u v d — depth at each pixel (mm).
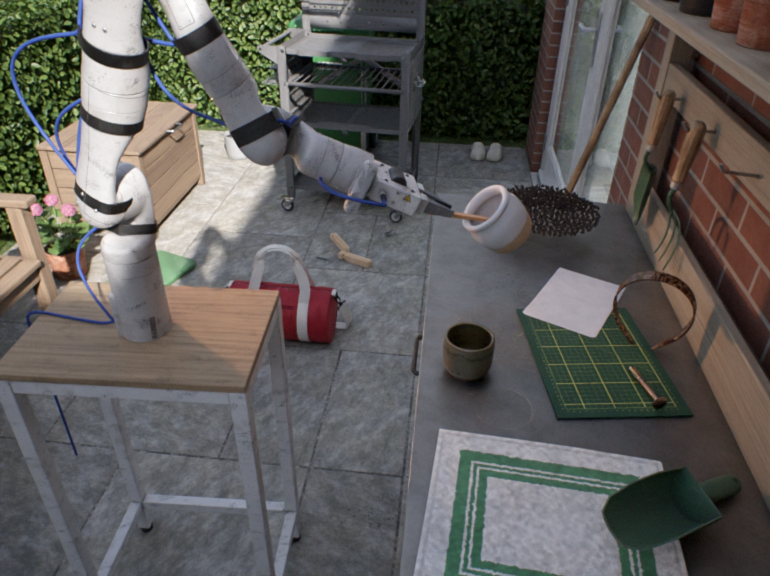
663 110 1305
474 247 1462
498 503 859
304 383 2335
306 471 1992
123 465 1644
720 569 786
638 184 1444
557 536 817
